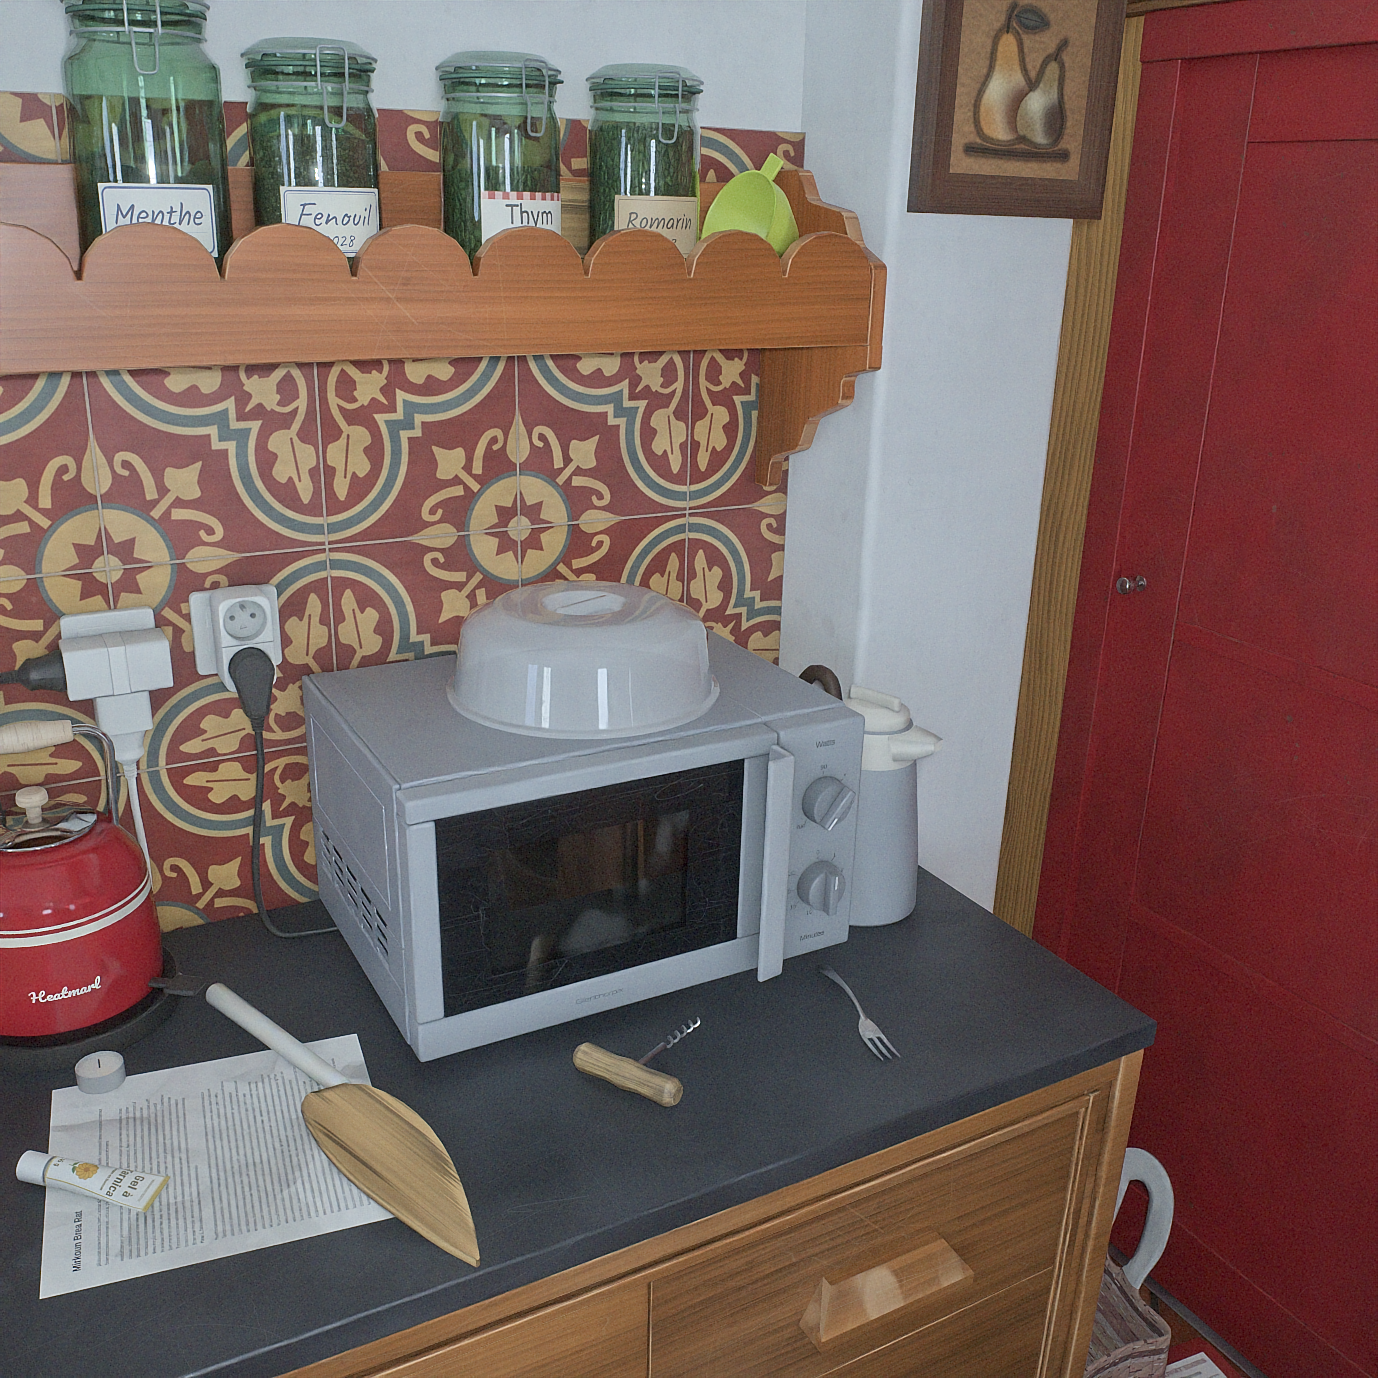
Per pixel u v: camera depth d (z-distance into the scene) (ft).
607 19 4.125
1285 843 5.778
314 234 3.266
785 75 4.482
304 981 4.060
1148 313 5.917
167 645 3.848
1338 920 5.596
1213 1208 6.446
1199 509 5.920
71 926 3.540
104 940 3.615
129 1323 2.788
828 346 4.363
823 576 4.865
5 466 3.659
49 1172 3.129
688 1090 3.606
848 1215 3.626
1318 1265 5.933
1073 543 6.589
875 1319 3.655
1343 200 5.085
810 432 4.583
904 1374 4.008
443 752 3.634
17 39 3.385
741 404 4.764
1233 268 5.571
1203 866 6.202
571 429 4.469
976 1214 3.922
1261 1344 6.272
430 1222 3.069
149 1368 2.679
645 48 4.215
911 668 4.880
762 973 3.967
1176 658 6.163
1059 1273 4.232
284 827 4.413
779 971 4.011
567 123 4.131
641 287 3.740
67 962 3.555
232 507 4.002
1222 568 5.859
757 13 4.361
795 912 4.115
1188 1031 6.430
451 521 4.363
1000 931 4.454
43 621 3.837
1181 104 5.630
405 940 3.540
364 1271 2.953
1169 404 5.957
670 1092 3.494
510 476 4.415
